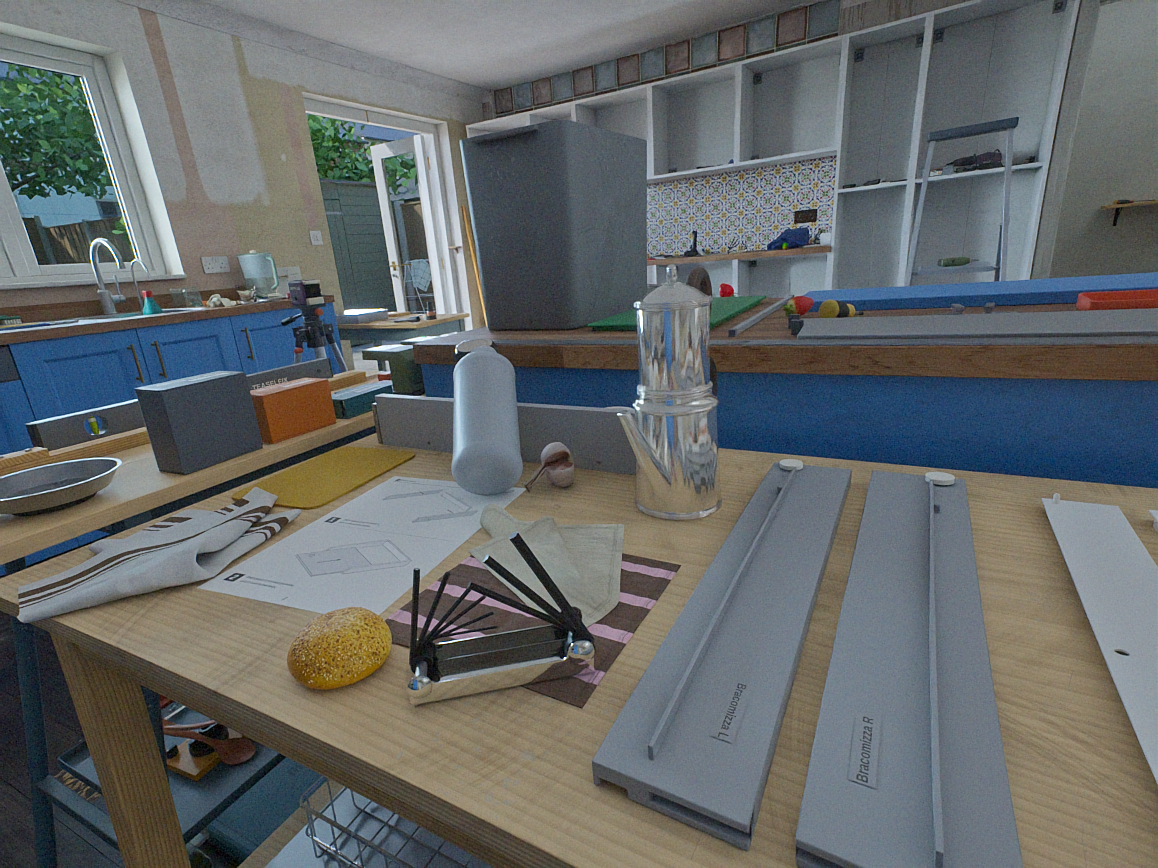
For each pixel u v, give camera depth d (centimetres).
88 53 306.0
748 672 39.9
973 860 28.1
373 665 44.5
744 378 87.5
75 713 164.7
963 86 373.8
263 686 45.3
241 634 51.9
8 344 224.6
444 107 494.5
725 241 464.3
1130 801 32.3
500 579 56.0
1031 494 65.1
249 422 95.8
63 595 60.6
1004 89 365.8
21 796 141.1
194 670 48.0
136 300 311.7
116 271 320.8
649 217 487.9
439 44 408.7
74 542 245.2
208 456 90.7
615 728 36.3
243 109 354.3
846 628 43.5
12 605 61.6
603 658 44.5
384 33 382.8
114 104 315.1
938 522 57.3
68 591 61.5
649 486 64.5
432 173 513.3
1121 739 35.8
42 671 183.9
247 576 61.5
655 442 64.0
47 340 233.3
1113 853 30.0
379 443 102.1
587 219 115.5
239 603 56.8
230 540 67.5
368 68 426.1
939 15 347.9
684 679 38.4
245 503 80.0
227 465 91.0
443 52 424.7
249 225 360.7
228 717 53.5
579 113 462.2
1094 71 459.0
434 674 44.2
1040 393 71.6
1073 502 60.6
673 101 453.8
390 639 46.9
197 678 47.0
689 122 452.2
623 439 78.1
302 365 146.9
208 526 73.0
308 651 43.9
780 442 87.5
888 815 30.2
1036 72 358.0
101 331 245.9
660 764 33.6
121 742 70.9
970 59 369.3
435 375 117.2
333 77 403.9
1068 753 35.0
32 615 57.0
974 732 34.5
